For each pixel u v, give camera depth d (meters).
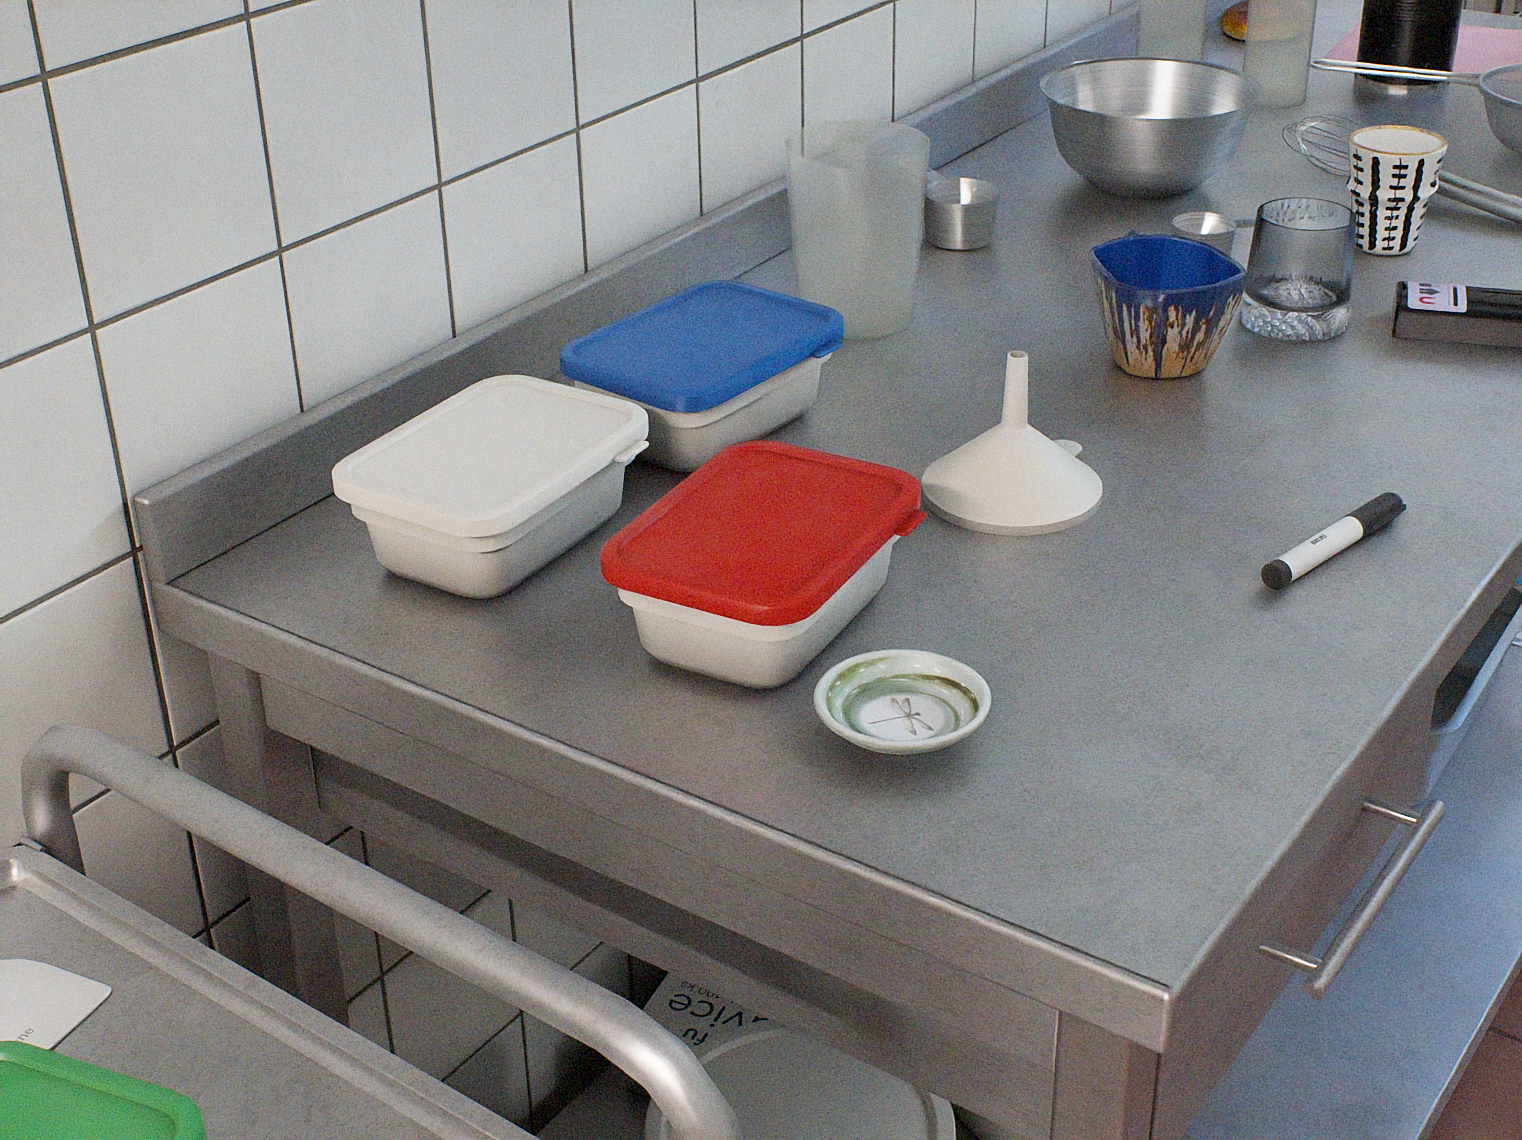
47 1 1.115
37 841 1.127
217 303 1.274
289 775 1.347
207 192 1.243
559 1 1.464
